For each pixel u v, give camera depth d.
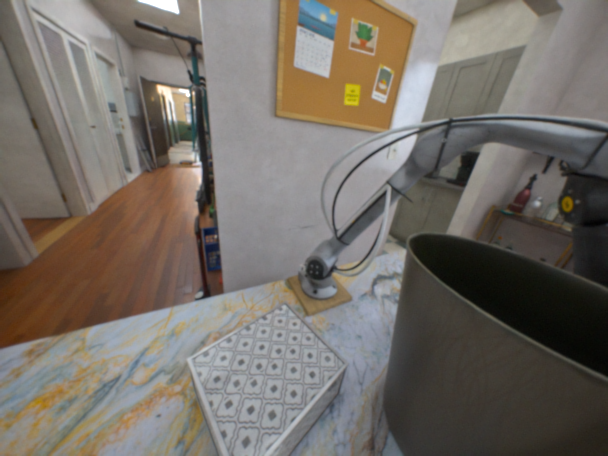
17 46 1.781
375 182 1.155
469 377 0.195
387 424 0.327
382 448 0.300
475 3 2.162
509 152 1.710
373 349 0.443
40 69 1.950
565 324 0.258
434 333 0.221
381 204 0.414
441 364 0.218
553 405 0.154
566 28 1.370
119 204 2.865
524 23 1.911
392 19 0.816
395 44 0.864
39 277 1.502
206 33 0.601
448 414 0.221
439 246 0.338
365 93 0.893
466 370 0.196
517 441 0.180
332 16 0.717
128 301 1.396
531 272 0.284
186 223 2.559
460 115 2.179
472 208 1.822
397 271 0.732
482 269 0.324
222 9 0.596
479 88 2.004
